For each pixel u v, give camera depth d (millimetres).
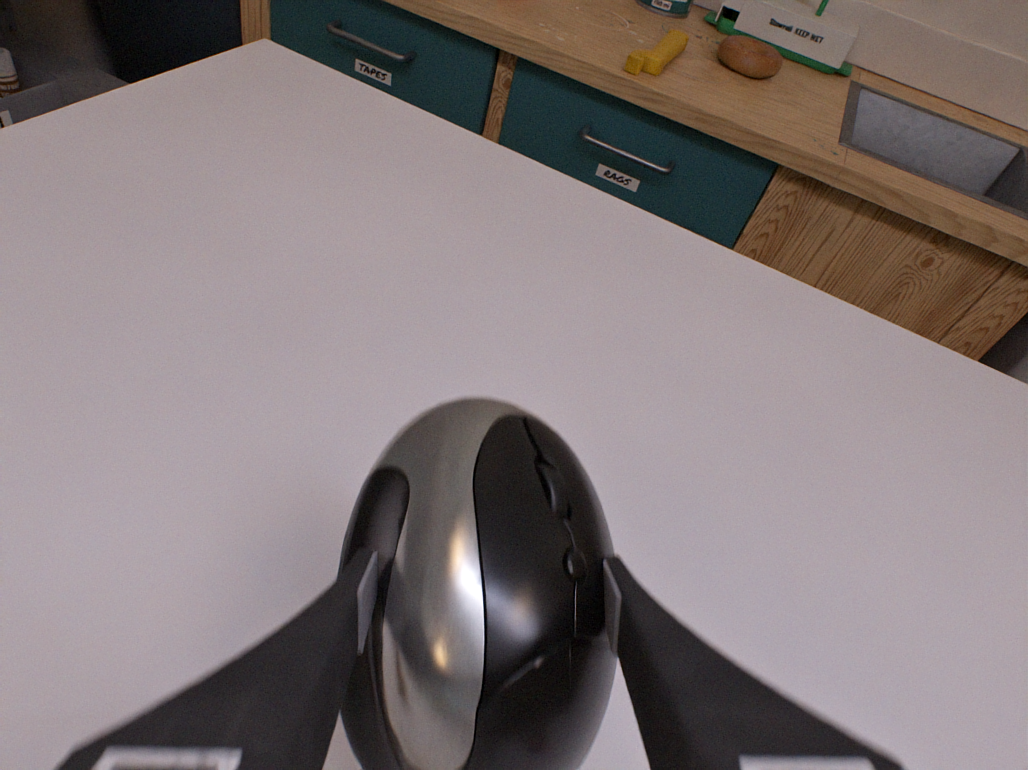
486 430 171
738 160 972
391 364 392
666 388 429
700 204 1034
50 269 385
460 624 139
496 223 515
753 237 1030
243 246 434
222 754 91
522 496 156
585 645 147
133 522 295
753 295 523
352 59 1136
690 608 325
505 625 140
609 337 451
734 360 463
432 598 142
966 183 1153
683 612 323
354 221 478
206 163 487
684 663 117
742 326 492
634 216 567
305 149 528
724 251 559
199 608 276
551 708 141
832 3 1171
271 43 641
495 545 148
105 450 316
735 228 1034
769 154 921
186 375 355
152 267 404
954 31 1137
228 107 546
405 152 558
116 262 400
